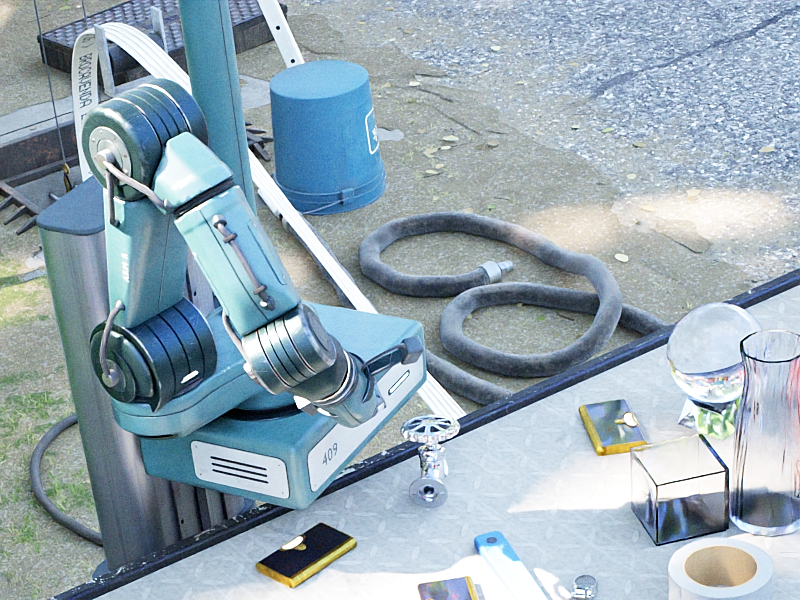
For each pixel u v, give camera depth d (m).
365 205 5.035
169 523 2.169
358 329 2.141
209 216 1.723
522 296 4.492
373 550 2.072
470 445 2.220
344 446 2.039
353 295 3.910
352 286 3.946
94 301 1.983
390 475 2.187
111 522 2.160
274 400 2.002
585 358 4.236
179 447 2.037
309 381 1.799
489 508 2.113
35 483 4.071
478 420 2.244
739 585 1.875
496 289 4.499
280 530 2.121
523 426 2.241
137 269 1.819
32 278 4.898
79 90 4.915
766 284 2.426
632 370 2.316
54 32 6.086
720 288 4.476
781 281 2.428
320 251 3.942
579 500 2.107
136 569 2.071
